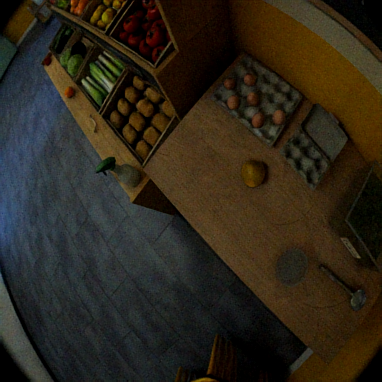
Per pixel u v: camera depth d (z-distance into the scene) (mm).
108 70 1145
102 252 1680
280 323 1288
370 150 537
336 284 549
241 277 631
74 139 1959
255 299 1365
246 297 1382
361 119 494
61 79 1387
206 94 757
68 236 1791
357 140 575
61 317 1684
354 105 486
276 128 653
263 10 509
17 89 2636
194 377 1339
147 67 701
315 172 603
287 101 663
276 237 627
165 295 1509
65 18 1038
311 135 643
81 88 1242
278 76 685
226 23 663
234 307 1388
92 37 918
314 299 560
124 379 1444
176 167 735
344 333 501
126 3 666
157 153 760
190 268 1505
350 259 549
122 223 1678
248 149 691
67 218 1825
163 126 955
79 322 1629
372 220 449
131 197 993
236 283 1416
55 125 2088
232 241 656
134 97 1030
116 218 1698
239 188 678
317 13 363
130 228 1656
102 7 785
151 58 716
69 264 1744
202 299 1447
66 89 1239
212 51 725
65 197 1869
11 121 2483
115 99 1067
